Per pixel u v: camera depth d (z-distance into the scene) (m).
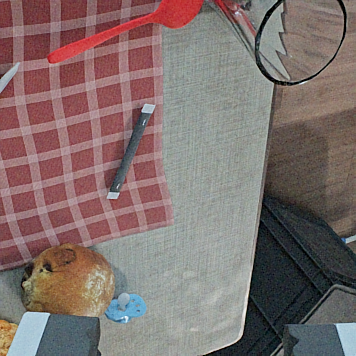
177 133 0.663
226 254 0.810
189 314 0.850
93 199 0.664
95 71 0.579
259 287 1.764
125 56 0.583
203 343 0.904
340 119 1.892
